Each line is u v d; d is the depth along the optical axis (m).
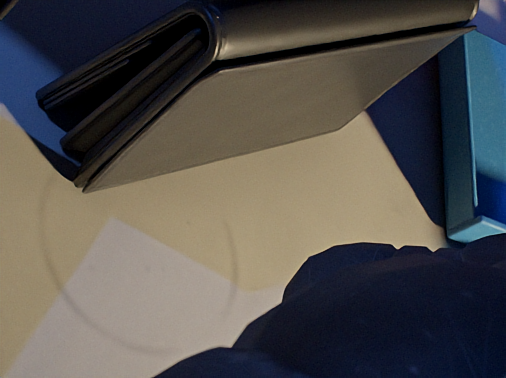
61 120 0.329
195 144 0.326
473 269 0.078
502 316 0.073
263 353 0.073
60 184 0.320
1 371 0.289
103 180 0.318
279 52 0.293
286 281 0.355
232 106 0.310
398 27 0.322
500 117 0.438
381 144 0.403
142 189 0.336
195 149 0.330
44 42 0.335
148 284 0.325
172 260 0.333
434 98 0.430
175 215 0.340
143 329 0.319
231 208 0.353
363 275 0.079
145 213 0.334
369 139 0.401
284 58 0.291
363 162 0.395
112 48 0.299
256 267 0.350
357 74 0.336
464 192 0.399
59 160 0.323
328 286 0.079
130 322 0.317
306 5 0.295
